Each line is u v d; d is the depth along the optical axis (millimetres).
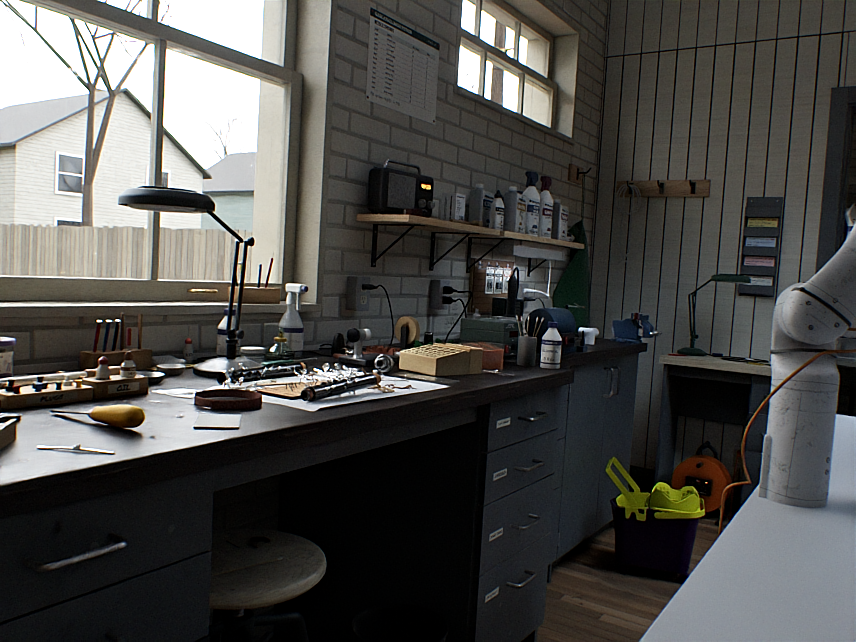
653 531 2847
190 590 1104
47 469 894
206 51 2017
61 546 925
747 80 3733
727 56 3783
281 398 1431
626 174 4090
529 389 1960
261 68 2187
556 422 2209
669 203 3965
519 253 3044
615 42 4103
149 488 1028
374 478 2044
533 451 2089
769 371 3406
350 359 2018
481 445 1871
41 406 1249
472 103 3010
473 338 2434
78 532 943
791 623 696
